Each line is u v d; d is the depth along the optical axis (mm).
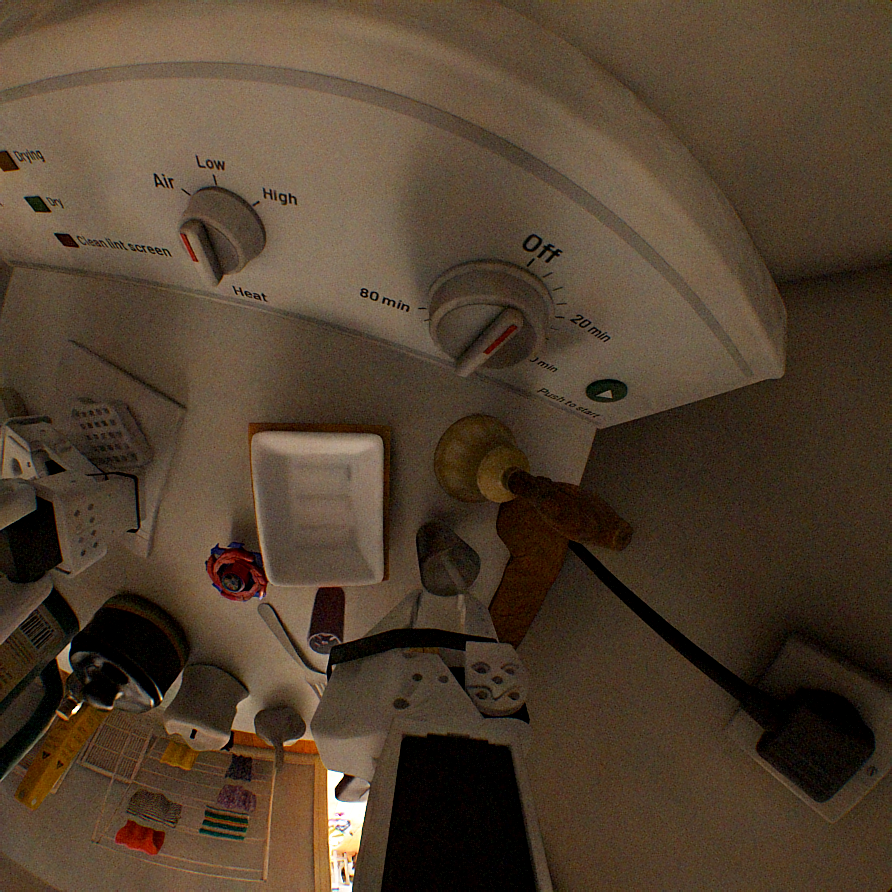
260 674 219
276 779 1012
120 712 793
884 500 71
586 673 288
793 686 80
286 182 81
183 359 164
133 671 116
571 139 55
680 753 138
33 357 107
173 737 916
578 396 223
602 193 71
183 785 668
